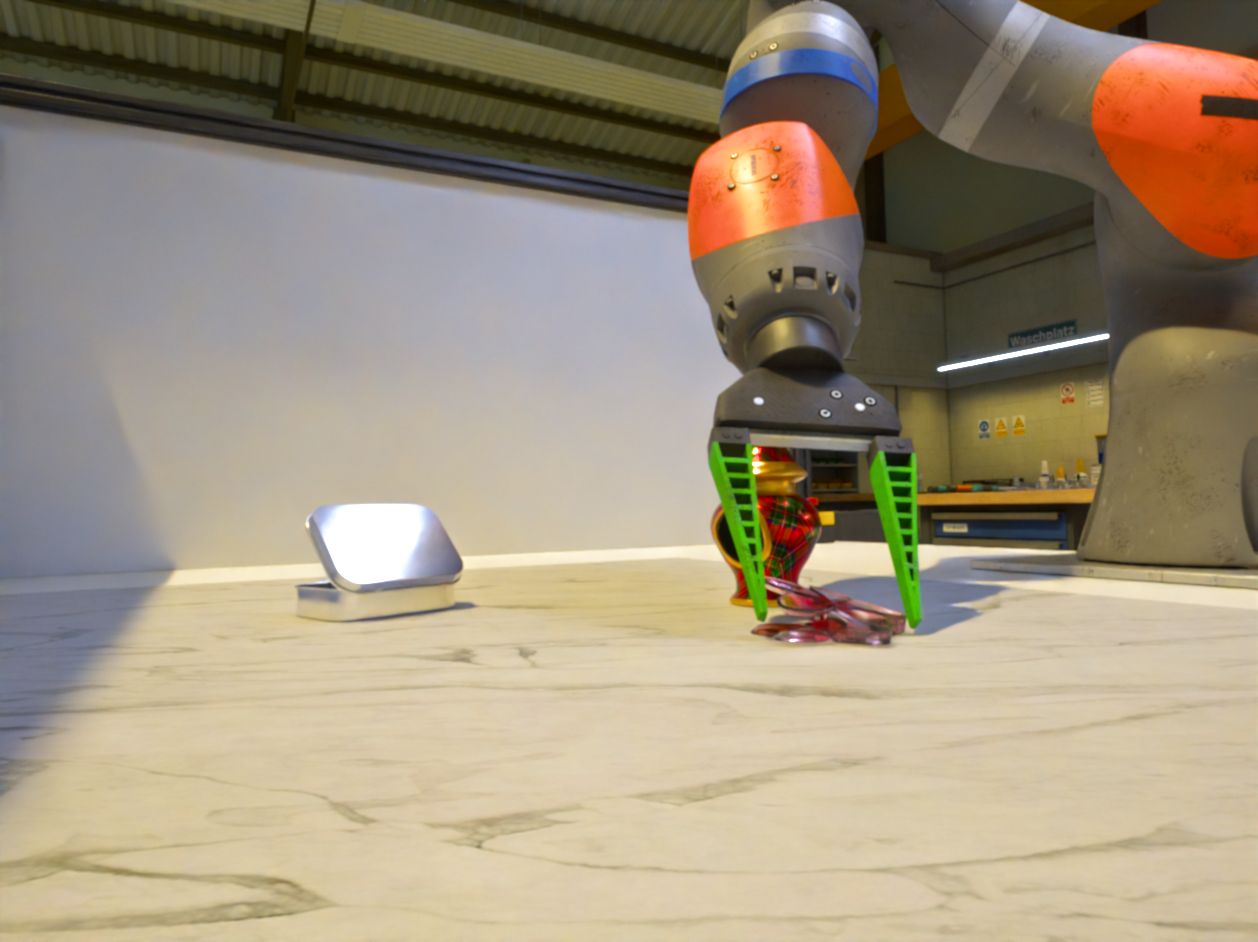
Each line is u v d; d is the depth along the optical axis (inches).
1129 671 12.97
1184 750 8.92
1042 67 30.08
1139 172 28.92
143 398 44.20
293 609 23.89
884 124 382.93
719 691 12.22
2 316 41.65
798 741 9.57
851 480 384.63
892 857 6.41
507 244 53.79
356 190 49.71
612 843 6.79
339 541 21.44
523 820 7.34
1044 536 102.51
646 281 58.23
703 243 23.78
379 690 12.81
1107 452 31.97
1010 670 13.24
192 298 45.49
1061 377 373.36
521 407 53.62
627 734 10.03
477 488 52.04
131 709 11.91
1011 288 396.65
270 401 46.97
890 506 18.46
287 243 47.82
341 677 13.88
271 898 5.96
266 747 9.81
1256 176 26.95
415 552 22.73
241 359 46.42
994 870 6.15
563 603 23.88
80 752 9.78
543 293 54.72
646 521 57.22
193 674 14.43
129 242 44.29
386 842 6.92
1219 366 28.38
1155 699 11.16
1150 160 28.48
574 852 6.63
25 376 41.94
